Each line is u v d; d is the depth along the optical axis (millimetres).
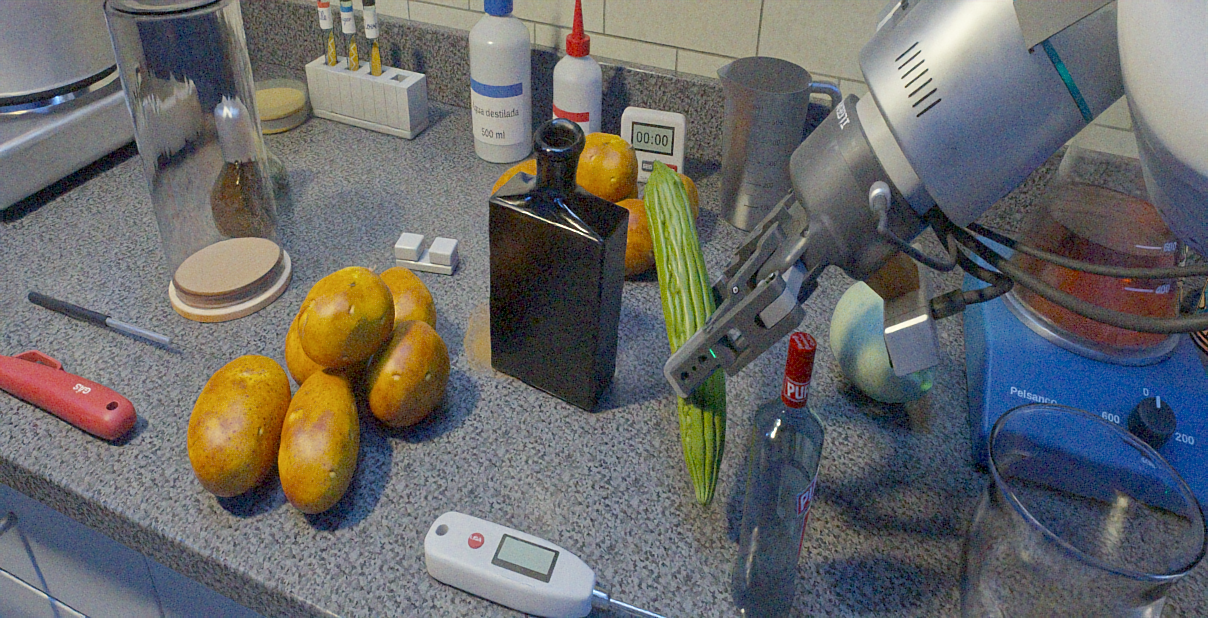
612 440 572
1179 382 543
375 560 485
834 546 505
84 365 616
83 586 655
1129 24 222
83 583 653
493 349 617
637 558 493
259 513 510
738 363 430
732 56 888
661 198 522
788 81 806
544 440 570
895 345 412
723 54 891
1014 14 342
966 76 356
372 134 961
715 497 533
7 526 644
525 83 885
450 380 617
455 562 461
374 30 928
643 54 929
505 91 871
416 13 1029
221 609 573
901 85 374
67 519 614
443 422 580
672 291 502
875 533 514
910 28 377
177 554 499
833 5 825
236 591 488
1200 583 492
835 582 484
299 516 509
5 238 754
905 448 575
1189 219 289
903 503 534
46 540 647
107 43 864
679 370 467
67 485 524
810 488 414
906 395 577
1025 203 809
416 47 1024
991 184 375
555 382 596
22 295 684
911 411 606
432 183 868
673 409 599
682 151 856
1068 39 335
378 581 474
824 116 853
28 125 791
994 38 348
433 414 587
